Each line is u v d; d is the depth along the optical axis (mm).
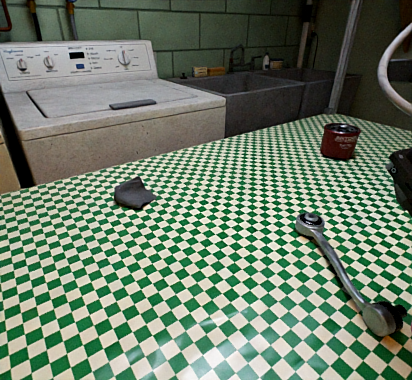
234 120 1403
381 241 525
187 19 1695
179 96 1049
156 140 960
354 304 405
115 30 1498
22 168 1515
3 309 396
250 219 584
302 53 2263
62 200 645
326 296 417
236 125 1426
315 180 734
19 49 1121
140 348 349
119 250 501
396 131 1084
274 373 324
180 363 333
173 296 416
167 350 347
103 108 892
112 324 377
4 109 1365
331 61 2280
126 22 1513
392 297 416
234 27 1900
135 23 1540
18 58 1122
